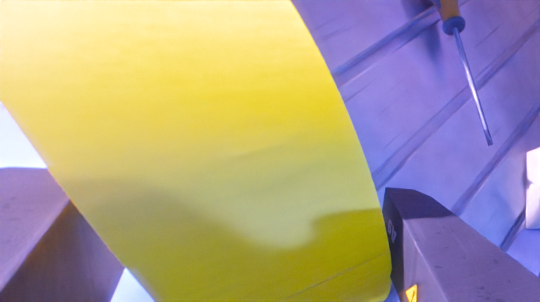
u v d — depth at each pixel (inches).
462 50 9.28
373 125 8.22
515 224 12.36
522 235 11.94
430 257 3.08
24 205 2.05
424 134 9.76
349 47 7.88
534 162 11.79
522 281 3.31
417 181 9.03
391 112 8.57
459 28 9.29
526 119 13.04
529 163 12.00
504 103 11.55
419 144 9.62
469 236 3.69
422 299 3.13
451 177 9.83
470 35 10.57
